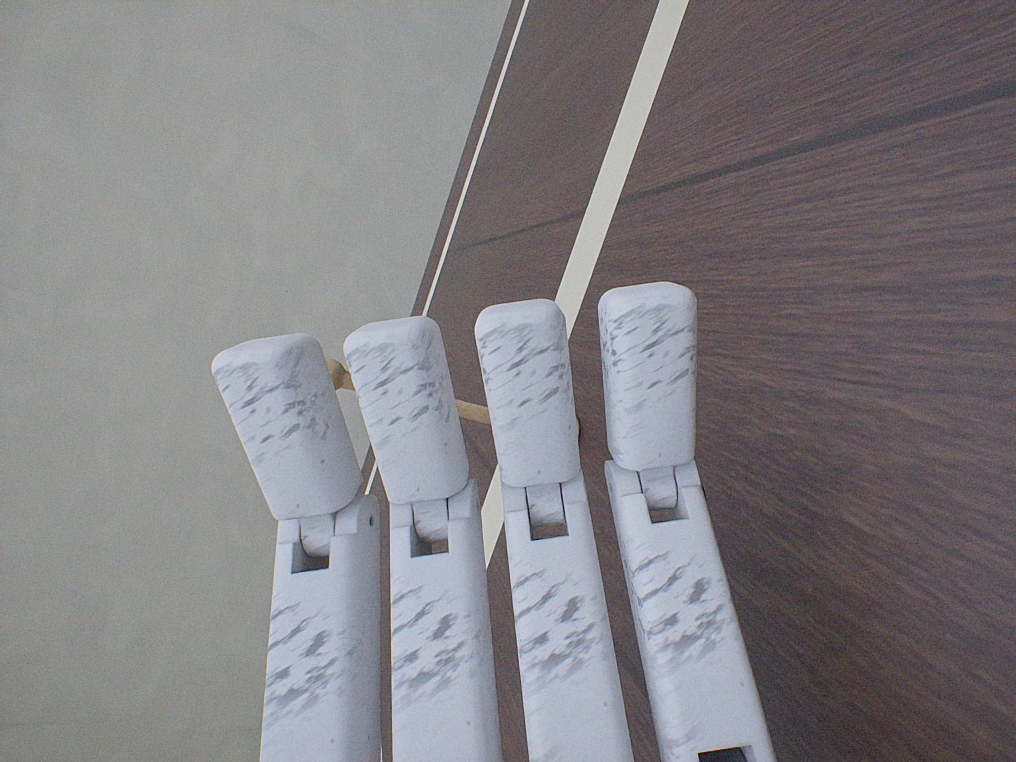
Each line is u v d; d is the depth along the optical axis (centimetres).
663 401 6.2
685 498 6.6
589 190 23.3
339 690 5.9
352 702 5.9
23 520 84.2
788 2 13.6
